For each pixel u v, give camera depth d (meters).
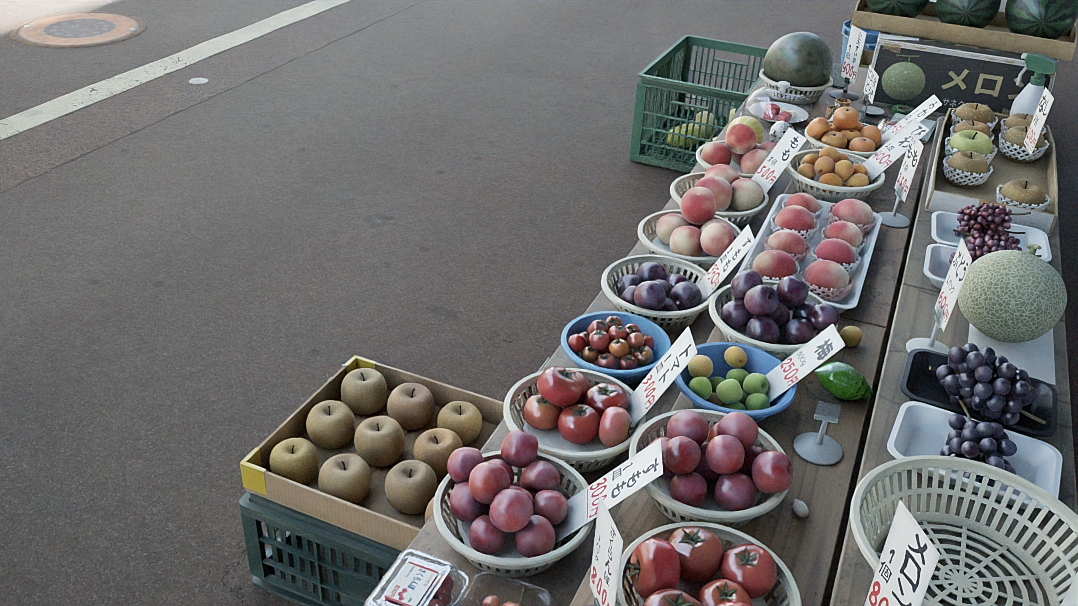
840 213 1.909
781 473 1.180
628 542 1.202
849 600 1.055
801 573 1.171
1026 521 1.117
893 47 2.649
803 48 2.645
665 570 1.053
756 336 1.508
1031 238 1.795
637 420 1.383
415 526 1.476
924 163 2.284
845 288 1.684
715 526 1.150
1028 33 2.581
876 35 3.980
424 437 1.559
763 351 1.479
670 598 1.026
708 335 1.691
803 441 1.372
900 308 1.586
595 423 1.364
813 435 1.385
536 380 1.472
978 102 2.628
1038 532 1.105
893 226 1.980
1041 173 2.073
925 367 1.430
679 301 1.697
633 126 3.151
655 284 1.641
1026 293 1.419
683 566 1.091
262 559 1.580
